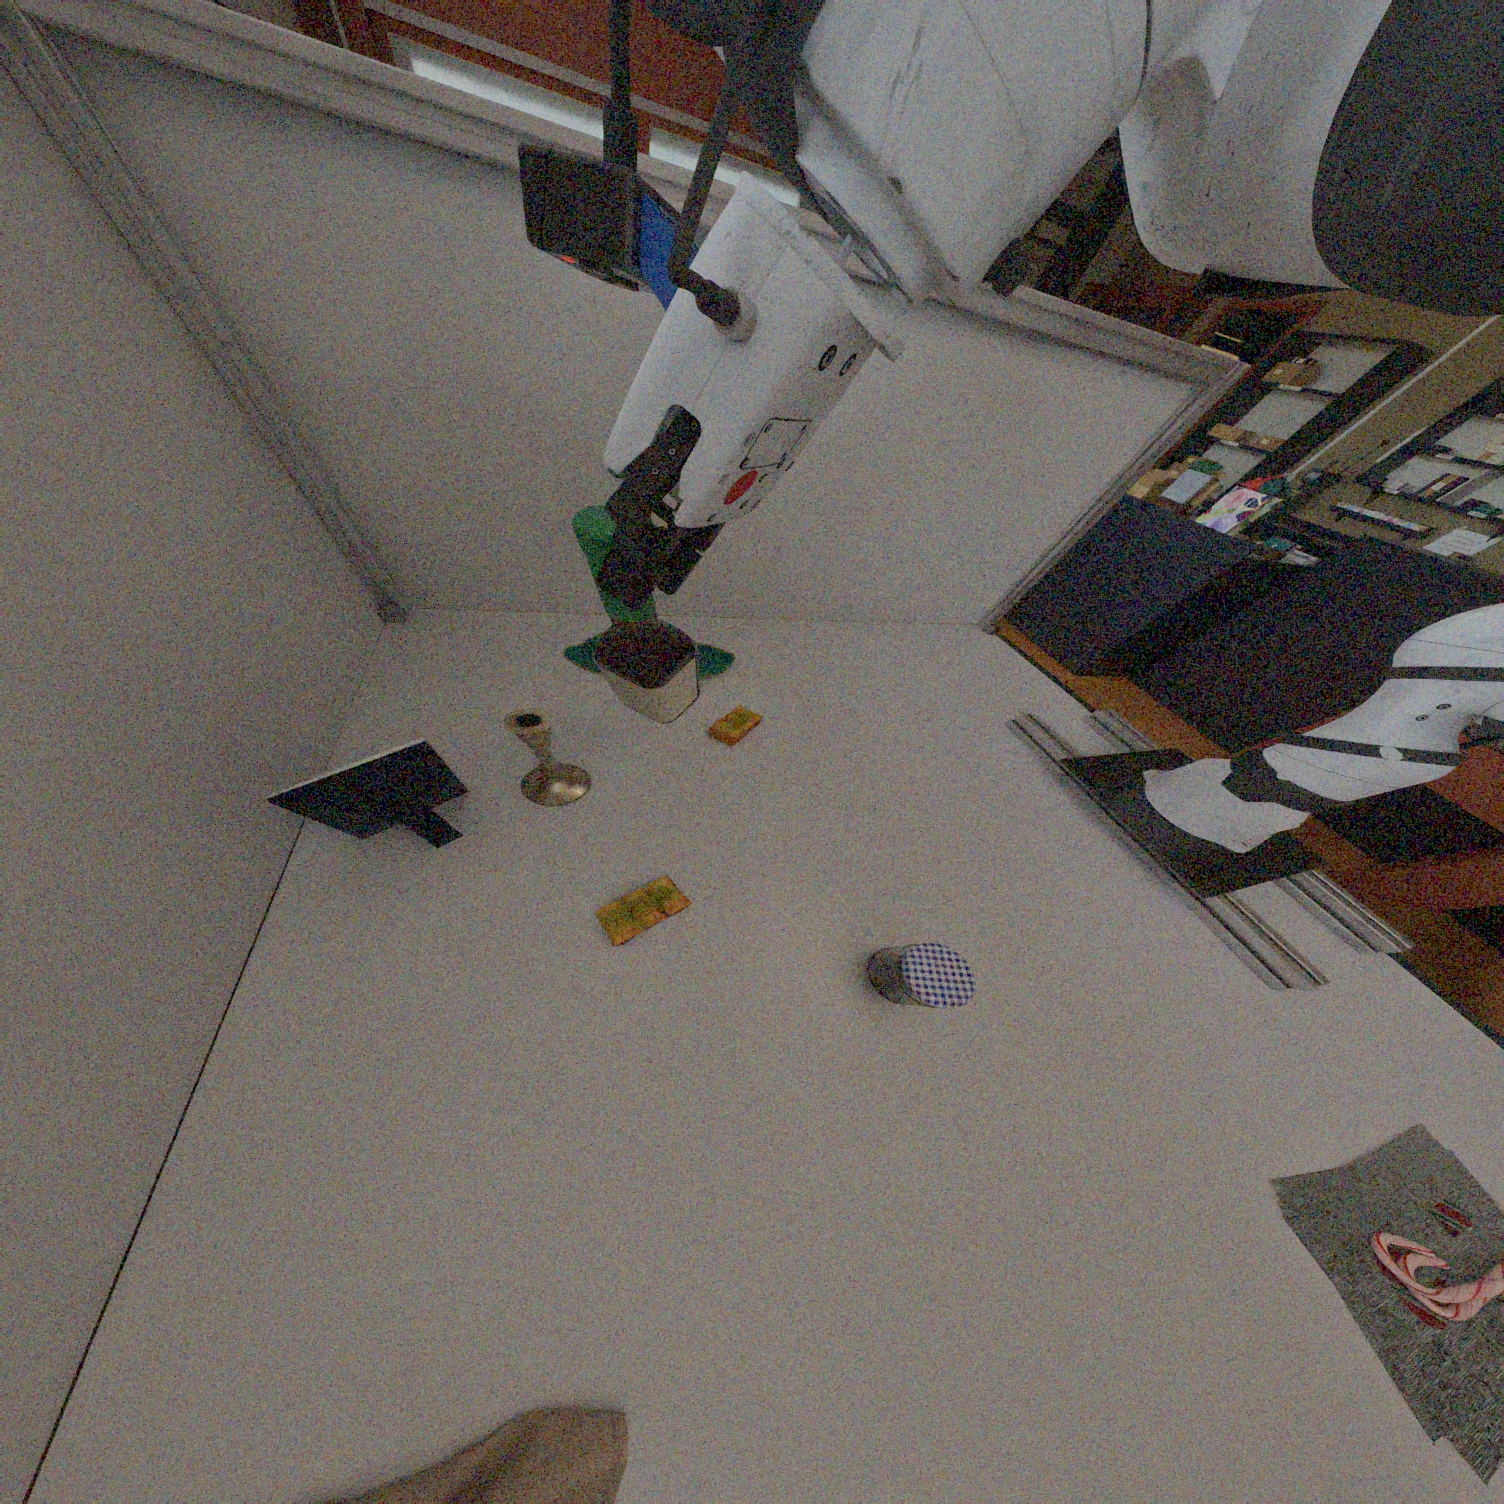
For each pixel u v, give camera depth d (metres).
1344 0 0.084
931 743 0.710
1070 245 2.671
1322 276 0.110
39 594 0.253
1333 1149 0.397
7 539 0.243
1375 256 0.091
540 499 0.600
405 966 0.367
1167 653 2.488
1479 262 0.085
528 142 0.339
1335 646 1.900
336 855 0.420
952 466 0.679
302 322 0.411
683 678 0.398
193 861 0.320
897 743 0.694
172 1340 0.232
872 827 0.564
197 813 0.329
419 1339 0.245
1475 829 1.634
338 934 0.375
